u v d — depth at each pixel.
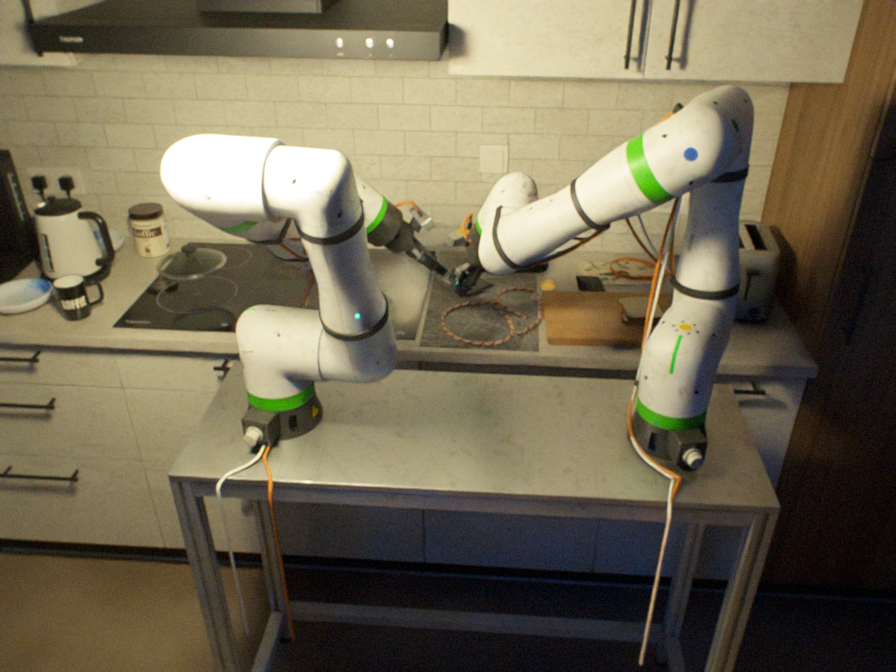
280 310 1.453
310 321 1.423
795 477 2.027
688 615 2.288
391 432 1.537
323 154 1.106
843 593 2.331
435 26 1.660
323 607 2.138
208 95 2.194
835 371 1.853
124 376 2.011
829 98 1.812
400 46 1.625
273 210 1.128
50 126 2.275
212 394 2.021
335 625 2.250
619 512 1.398
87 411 2.081
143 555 2.461
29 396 2.068
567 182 2.252
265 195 1.109
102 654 2.162
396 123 2.198
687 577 1.947
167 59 2.150
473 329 1.949
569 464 1.457
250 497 1.444
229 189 1.104
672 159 1.217
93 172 2.340
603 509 1.397
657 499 1.377
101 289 1.992
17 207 2.189
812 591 2.336
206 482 1.434
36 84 2.213
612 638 2.089
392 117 2.190
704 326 1.422
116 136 2.276
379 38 1.620
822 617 2.285
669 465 1.456
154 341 1.905
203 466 1.446
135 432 2.107
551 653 2.174
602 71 1.757
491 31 1.730
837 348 1.820
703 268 1.473
